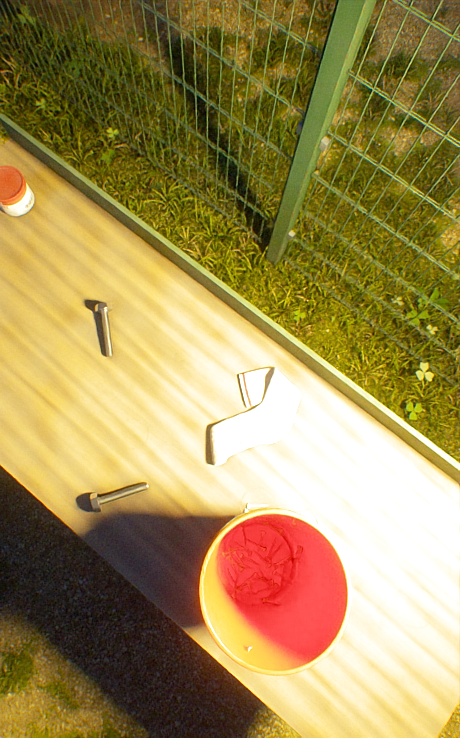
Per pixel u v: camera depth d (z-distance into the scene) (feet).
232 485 3.675
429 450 3.523
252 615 3.288
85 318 3.950
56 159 3.959
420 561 3.562
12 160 4.252
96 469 3.699
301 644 2.804
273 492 3.664
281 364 3.870
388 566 3.555
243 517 2.757
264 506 3.643
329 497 3.657
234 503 3.647
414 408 6.493
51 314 3.957
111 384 3.836
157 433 3.756
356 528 3.610
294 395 3.756
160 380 3.843
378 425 3.769
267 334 3.891
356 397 3.667
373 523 3.618
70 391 3.825
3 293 3.995
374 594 3.516
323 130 4.305
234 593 3.419
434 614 3.488
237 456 3.720
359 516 3.628
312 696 3.378
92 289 4.002
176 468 3.701
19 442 3.742
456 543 3.589
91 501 3.529
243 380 3.816
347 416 3.784
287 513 2.761
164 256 4.063
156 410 3.793
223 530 2.743
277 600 3.484
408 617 3.484
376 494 3.661
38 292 3.997
